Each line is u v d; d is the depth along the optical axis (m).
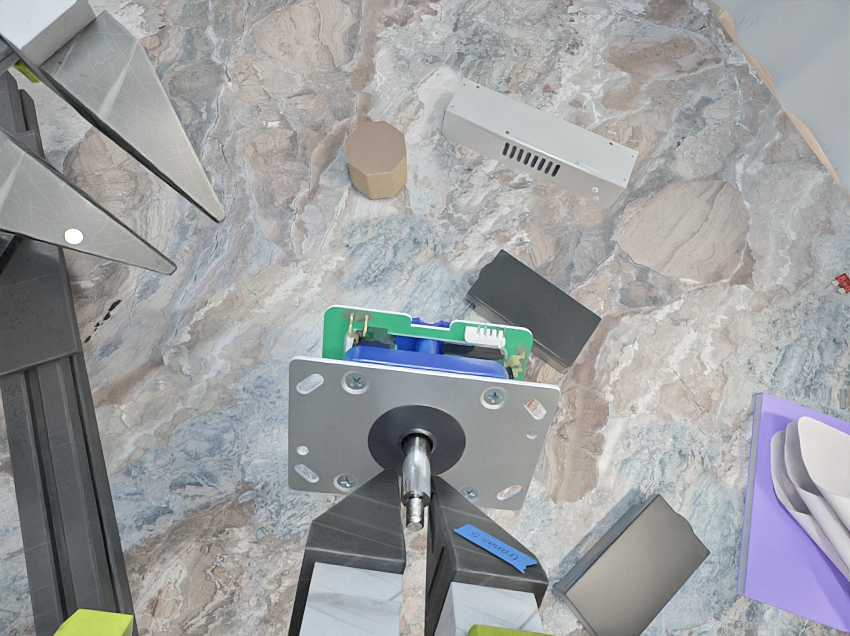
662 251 0.500
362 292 0.452
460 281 0.466
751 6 0.593
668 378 0.456
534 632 0.115
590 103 0.555
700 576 0.402
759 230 0.522
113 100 0.150
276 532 0.380
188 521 0.376
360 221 0.476
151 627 0.352
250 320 0.433
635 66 0.581
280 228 0.465
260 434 0.402
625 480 0.421
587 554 0.394
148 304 0.428
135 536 0.369
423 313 0.452
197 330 0.425
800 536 0.411
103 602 0.321
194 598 0.360
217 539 0.374
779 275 0.506
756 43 0.594
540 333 0.431
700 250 0.506
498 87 0.549
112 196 0.458
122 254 0.158
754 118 0.573
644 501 0.402
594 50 0.582
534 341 0.429
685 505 0.419
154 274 0.437
